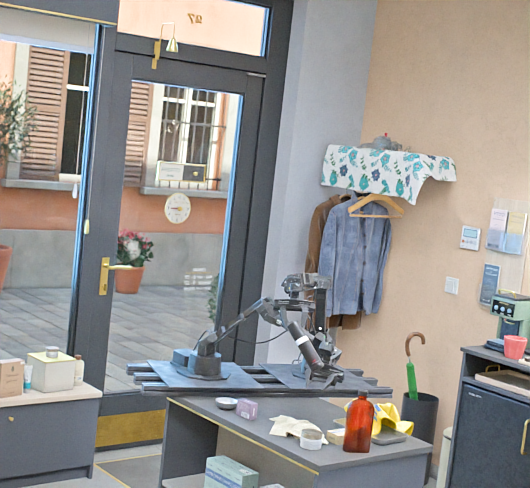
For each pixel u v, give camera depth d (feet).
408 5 18.603
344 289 18.357
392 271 18.868
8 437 15.061
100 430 17.330
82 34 15.734
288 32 18.472
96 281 16.786
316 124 18.765
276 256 18.779
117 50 16.398
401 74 18.728
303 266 19.156
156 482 16.271
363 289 18.588
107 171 16.570
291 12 18.438
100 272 16.806
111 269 16.935
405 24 18.658
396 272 18.786
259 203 18.708
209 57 17.437
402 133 18.695
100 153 16.373
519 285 16.551
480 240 17.242
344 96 19.103
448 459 15.769
